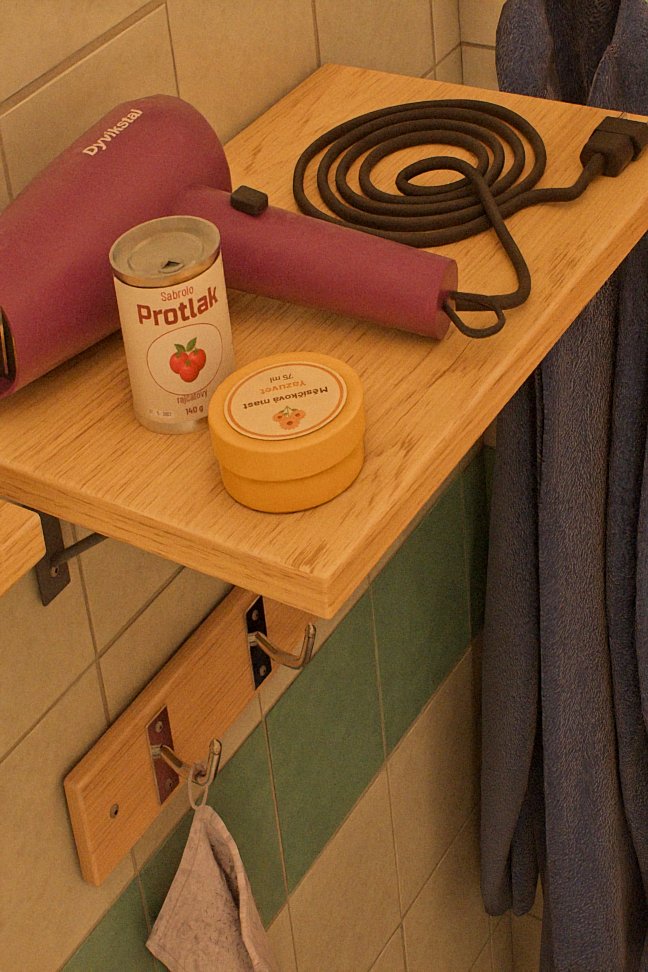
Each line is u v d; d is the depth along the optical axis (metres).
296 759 1.283
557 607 1.273
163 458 0.801
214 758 1.060
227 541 0.746
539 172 0.966
